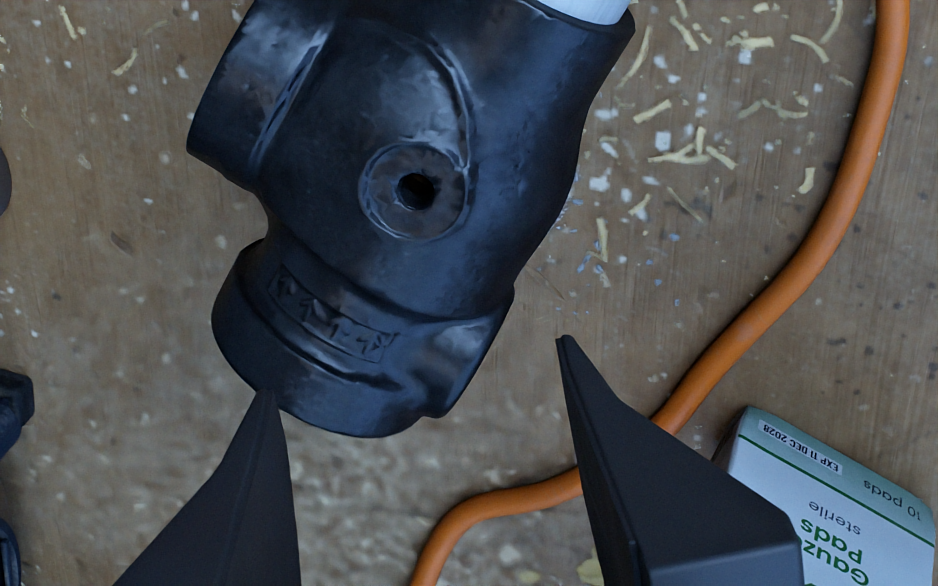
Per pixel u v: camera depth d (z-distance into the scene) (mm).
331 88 391
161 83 490
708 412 490
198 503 243
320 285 419
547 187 406
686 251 465
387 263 403
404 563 559
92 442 576
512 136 392
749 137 441
